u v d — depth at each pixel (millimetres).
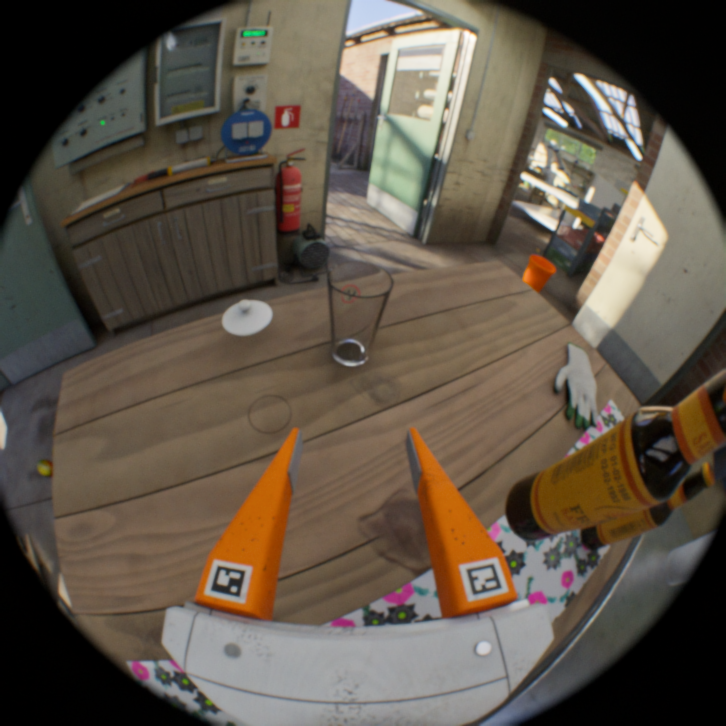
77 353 1183
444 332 548
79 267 903
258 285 1740
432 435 401
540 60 1105
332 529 302
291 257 1946
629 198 1248
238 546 94
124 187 874
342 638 62
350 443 379
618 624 199
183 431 349
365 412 413
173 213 1068
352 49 2919
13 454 666
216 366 428
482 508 335
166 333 458
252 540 98
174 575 224
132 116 606
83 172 718
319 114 1223
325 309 546
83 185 771
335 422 396
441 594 90
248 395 404
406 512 325
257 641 56
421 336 531
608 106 1759
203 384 403
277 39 722
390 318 552
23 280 665
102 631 128
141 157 900
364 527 308
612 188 2702
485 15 736
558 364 541
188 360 427
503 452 393
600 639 190
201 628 55
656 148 794
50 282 810
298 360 458
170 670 133
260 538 99
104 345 1284
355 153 4157
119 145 722
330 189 3306
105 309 1164
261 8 503
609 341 1712
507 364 515
